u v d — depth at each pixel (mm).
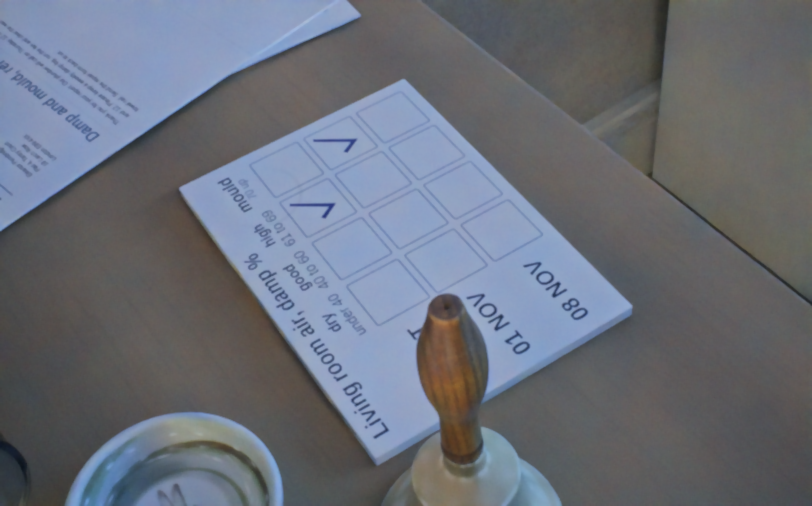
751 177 1479
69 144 702
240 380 588
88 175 691
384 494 541
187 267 639
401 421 558
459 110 702
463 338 409
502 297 600
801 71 1309
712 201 1575
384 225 638
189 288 629
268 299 611
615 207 643
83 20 779
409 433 553
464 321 406
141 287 632
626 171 660
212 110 719
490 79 717
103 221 666
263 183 665
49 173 688
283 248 633
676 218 635
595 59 1465
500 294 602
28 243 659
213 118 714
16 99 733
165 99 721
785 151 1400
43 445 572
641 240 627
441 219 638
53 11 788
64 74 745
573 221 639
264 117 711
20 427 580
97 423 578
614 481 536
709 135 1508
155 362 599
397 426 556
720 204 1563
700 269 611
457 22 1271
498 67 724
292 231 640
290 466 554
